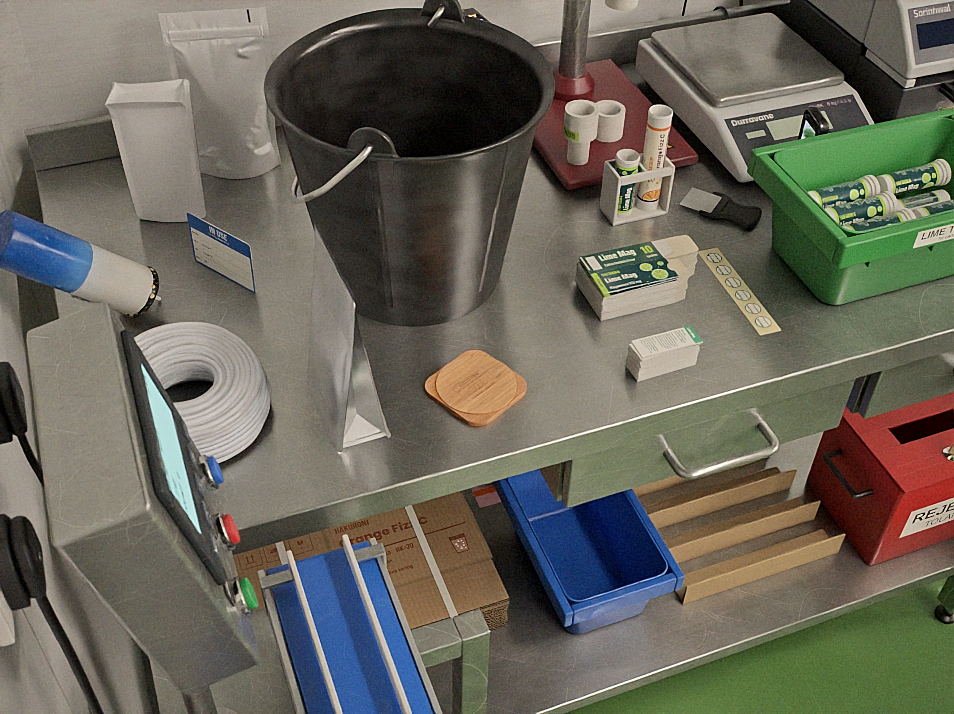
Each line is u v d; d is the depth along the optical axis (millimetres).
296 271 1362
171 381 1194
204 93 1413
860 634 2018
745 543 1891
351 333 1044
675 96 1597
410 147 1382
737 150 1493
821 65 1587
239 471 1133
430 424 1185
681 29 1655
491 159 1125
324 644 991
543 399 1214
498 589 1730
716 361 1263
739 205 1464
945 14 1511
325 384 1136
